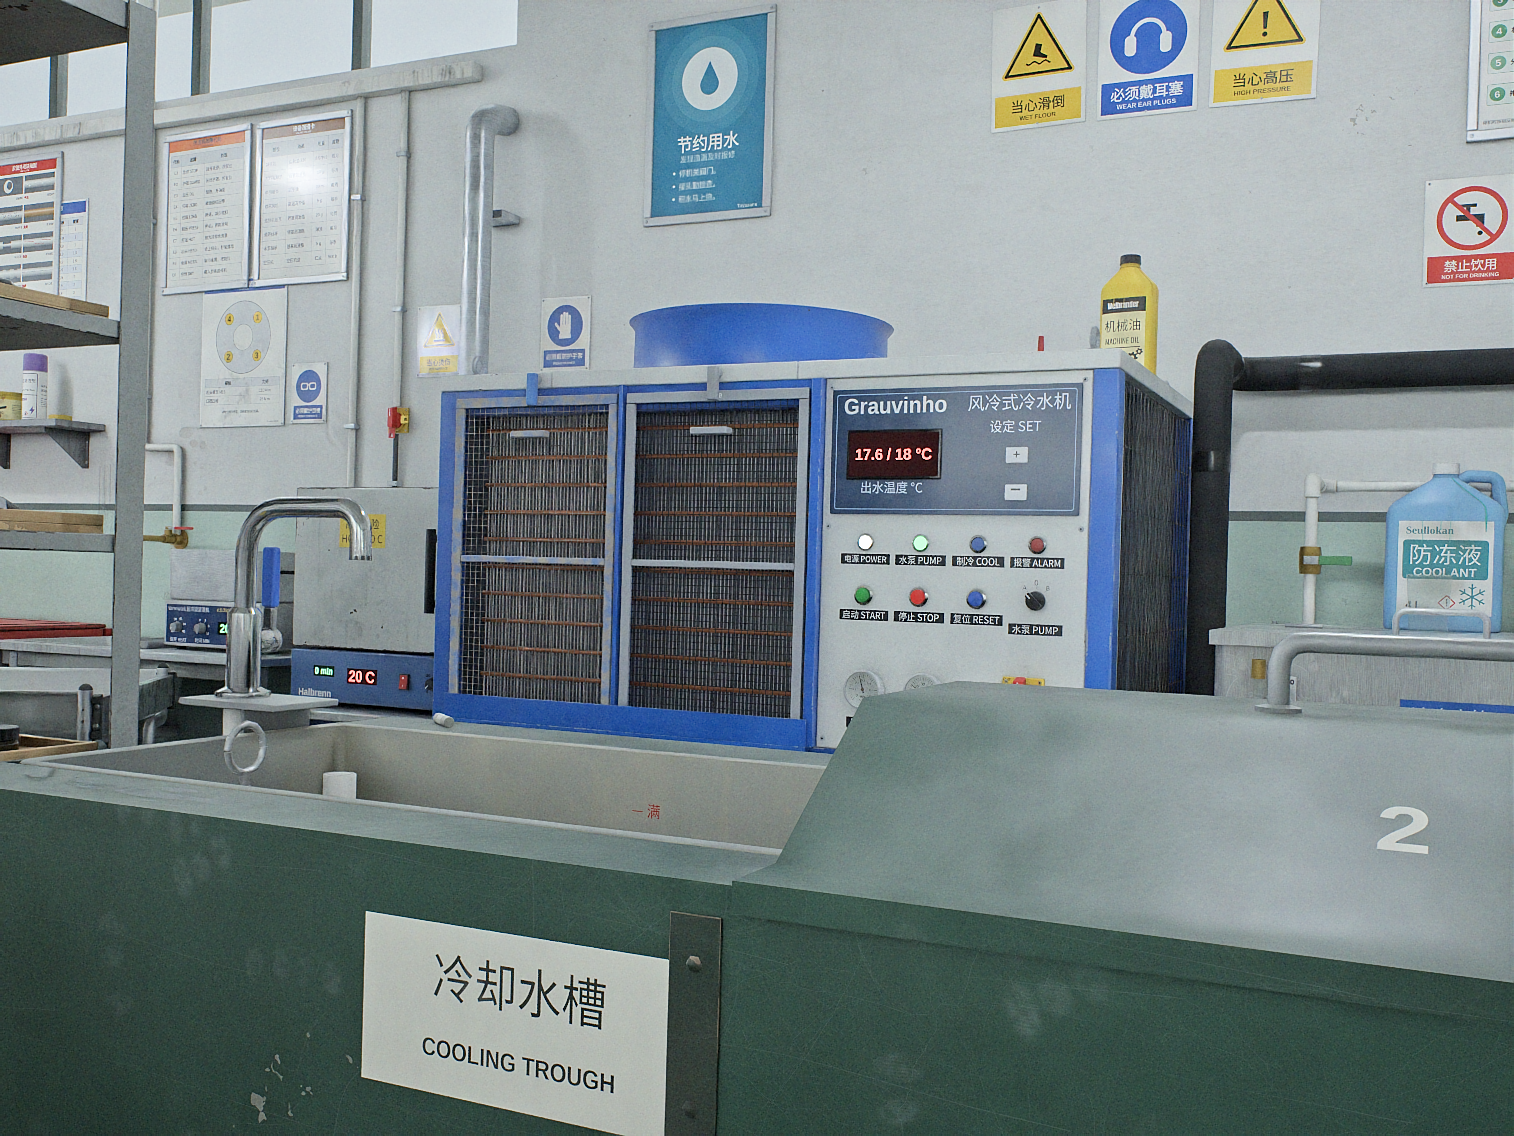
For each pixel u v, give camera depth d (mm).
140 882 855
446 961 757
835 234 3210
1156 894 653
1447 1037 554
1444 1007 551
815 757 1179
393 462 3715
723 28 3327
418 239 3709
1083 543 2161
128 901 859
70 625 4008
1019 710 788
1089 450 2158
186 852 839
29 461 4332
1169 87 2896
